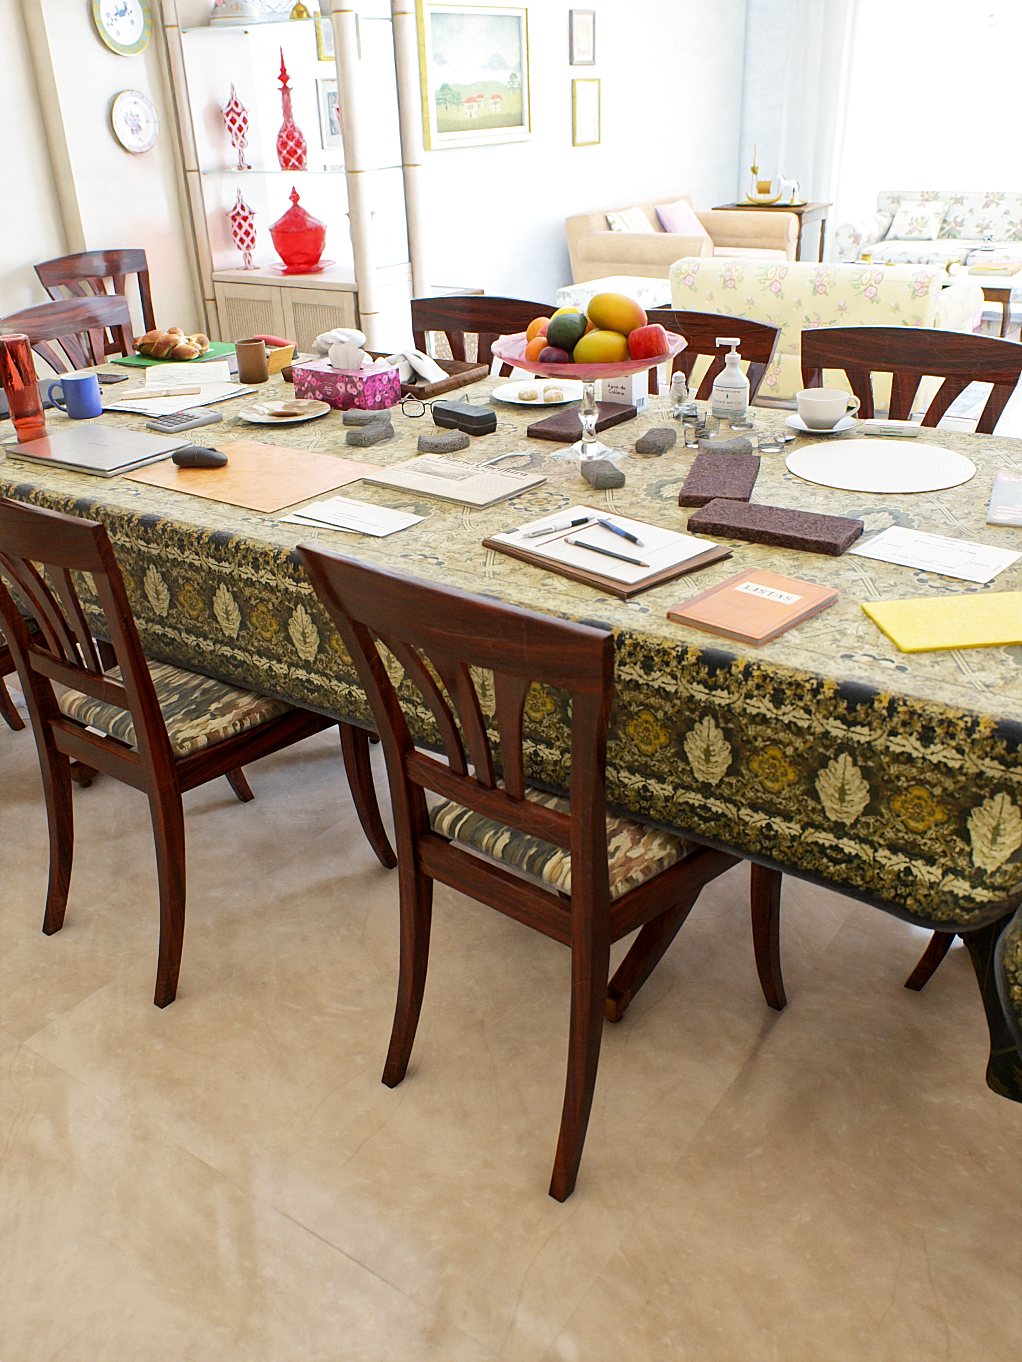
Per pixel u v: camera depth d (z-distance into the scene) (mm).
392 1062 1880
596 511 1977
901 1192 1674
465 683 1458
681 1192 1687
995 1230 1614
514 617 1295
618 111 7527
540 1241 1624
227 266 4975
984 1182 1684
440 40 6031
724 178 8890
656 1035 1966
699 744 1550
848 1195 1673
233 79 4784
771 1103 1827
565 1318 1522
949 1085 1846
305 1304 1553
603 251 6940
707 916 2240
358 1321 1528
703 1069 1895
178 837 2001
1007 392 2501
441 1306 1543
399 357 2941
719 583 1683
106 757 2030
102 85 4452
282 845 2504
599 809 1453
